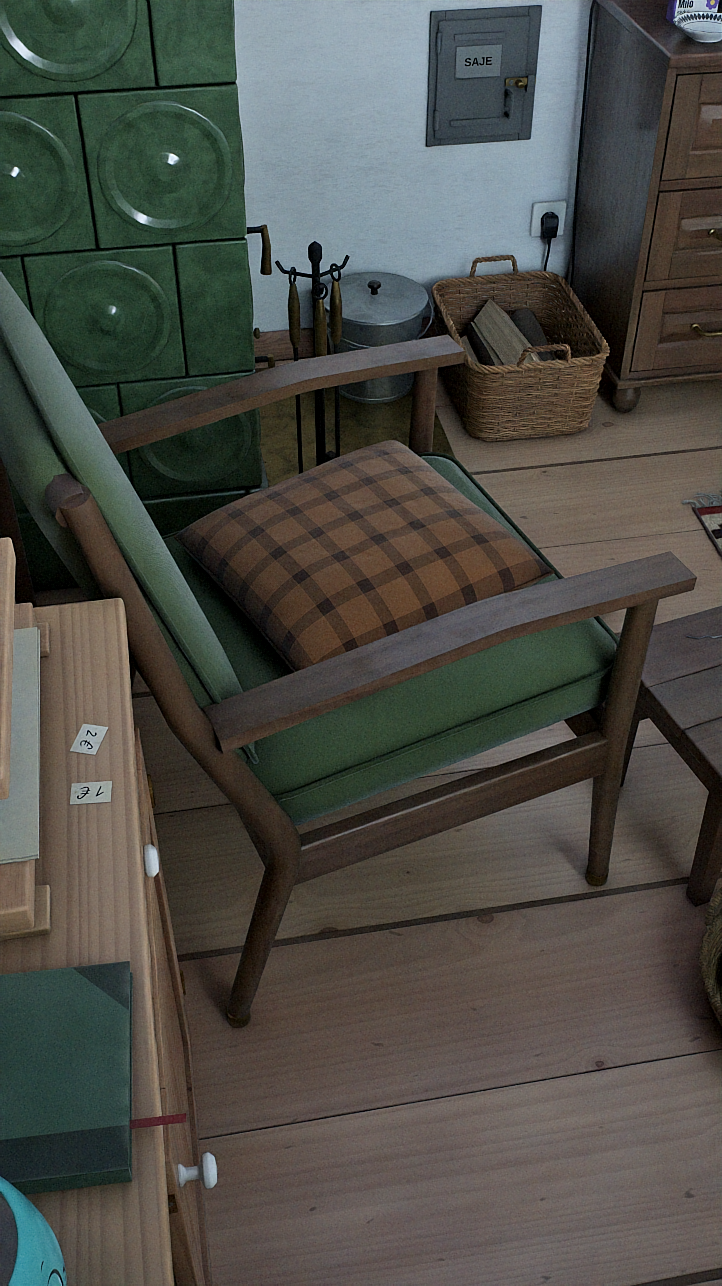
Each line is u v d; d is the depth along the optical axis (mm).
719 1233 1555
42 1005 861
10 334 1324
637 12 2551
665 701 1811
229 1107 1676
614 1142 1641
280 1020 1771
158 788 2088
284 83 2702
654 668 1862
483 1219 1568
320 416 2312
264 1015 1777
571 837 2012
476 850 1993
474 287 3022
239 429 2307
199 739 1368
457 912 1908
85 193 1979
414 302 2848
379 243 2979
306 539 1694
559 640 1684
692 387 3021
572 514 2646
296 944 1864
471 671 1652
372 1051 1736
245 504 1782
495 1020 1772
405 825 1638
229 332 2179
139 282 2088
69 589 2465
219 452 2334
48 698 1103
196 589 1804
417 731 1608
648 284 2701
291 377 1868
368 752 1590
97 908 939
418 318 2853
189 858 1981
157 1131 813
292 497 1769
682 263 2680
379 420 2907
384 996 1800
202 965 1837
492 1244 1545
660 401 2975
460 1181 1603
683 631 1922
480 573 1673
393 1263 1529
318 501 1754
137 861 972
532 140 2882
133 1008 878
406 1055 1732
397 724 1604
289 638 1612
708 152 2527
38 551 2391
